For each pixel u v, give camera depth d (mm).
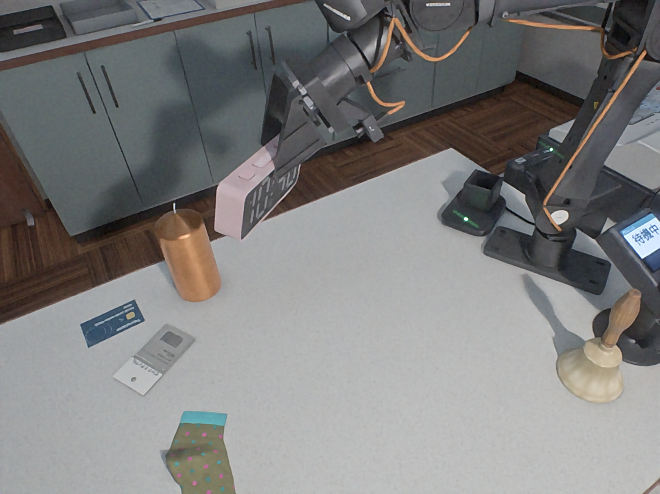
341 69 522
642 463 531
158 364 654
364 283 754
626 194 992
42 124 1825
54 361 670
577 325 676
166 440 577
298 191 2484
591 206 907
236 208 507
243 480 539
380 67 538
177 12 1929
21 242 2282
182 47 1932
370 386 620
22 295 2020
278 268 788
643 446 545
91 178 2047
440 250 802
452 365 637
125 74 1879
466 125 2913
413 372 632
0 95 1698
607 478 521
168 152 2163
